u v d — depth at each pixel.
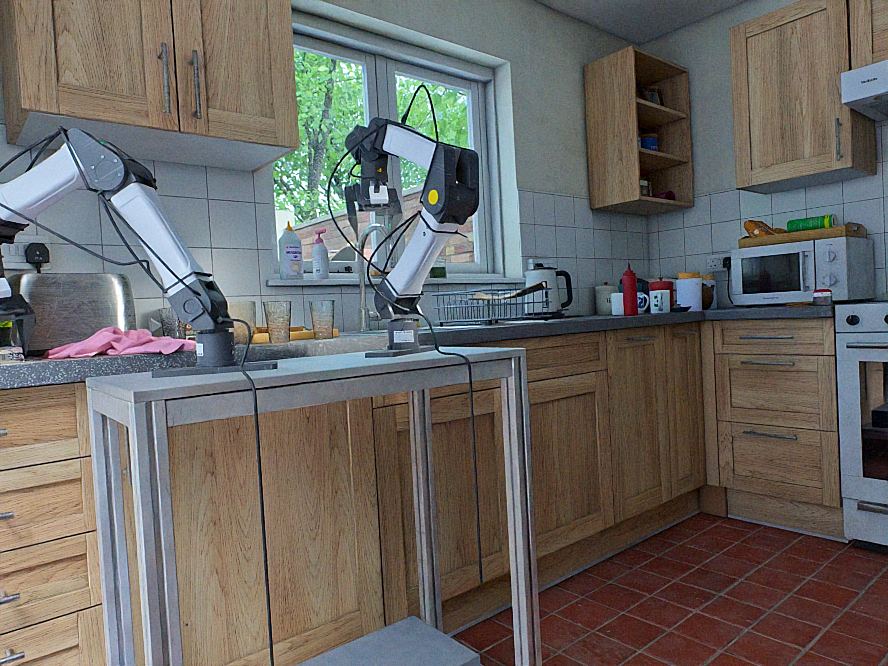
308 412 1.472
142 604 0.834
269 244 2.012
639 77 3.250
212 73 1.596
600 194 3.066
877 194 2.626
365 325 2.115
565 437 2.089
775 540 2.406
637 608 1.929
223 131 1.605
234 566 1.352
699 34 3.180
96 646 1.171
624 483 2.308
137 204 1.031
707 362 2.654
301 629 1.453
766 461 2.499
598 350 2.212
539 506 2.000
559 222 2.963
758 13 2.955
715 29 3.116
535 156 2.871
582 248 3.076
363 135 1.283
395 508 1.622
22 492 1.106
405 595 1.640
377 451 1.588
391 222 1.412
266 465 1.402
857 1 2.377
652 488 2.431
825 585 2.013
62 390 1.141
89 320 1.446
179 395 0.839
